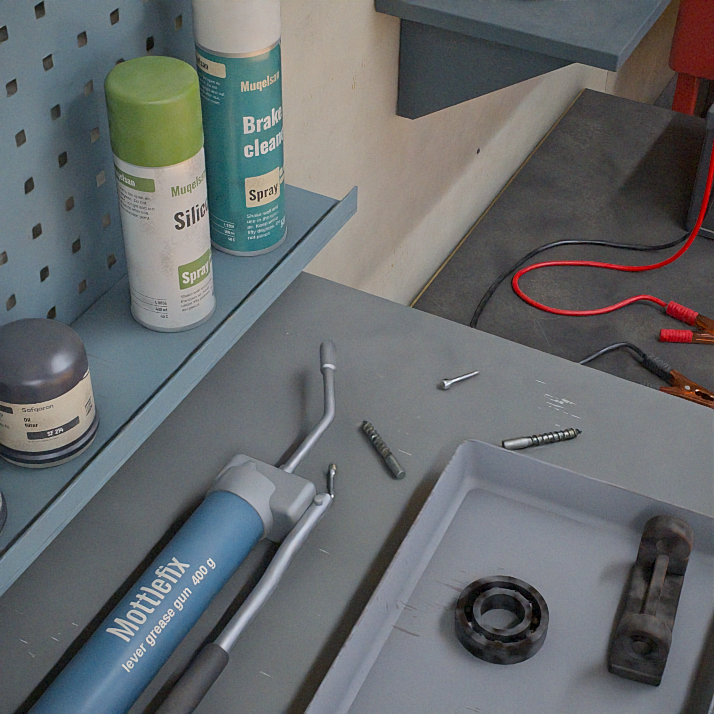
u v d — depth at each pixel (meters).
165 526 1.120
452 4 1.373
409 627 1.039
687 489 1.161
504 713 0.981
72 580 1.075
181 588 1.002
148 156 0.905
